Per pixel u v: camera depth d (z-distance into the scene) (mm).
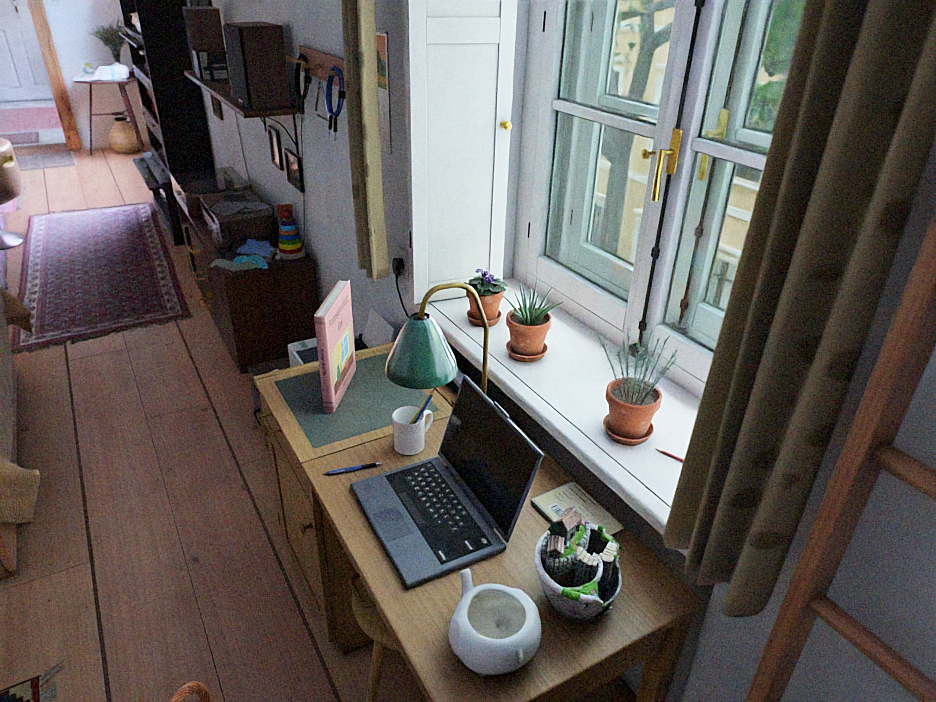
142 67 4779
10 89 9149
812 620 957
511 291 2138
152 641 2015
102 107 6988
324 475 1556
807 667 1097
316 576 1840
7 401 2480
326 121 2480
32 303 3920
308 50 2415
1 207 5377
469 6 1680
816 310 815
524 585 1294
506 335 1884
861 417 763
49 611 2098
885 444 779
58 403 3068
